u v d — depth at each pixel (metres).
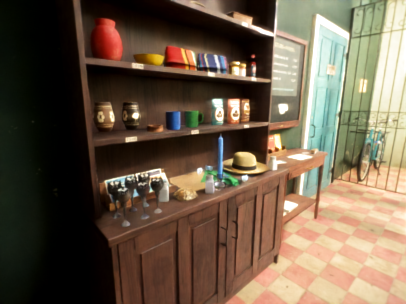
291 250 2.031
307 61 2.547
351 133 4.102
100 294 1.080
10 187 0.957
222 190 1.279
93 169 0.921
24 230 1.013
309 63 2.559
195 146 1.597
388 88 4.532
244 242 1.478
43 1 0.934
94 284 1.144
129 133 1.110
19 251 1.013
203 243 1.207
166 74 1.177
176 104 1.434
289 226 2.420
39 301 1.099
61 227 1.113
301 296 1.555
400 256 1.958
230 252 1.383
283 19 2.104
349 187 3.527
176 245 1.089
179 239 1.081
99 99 1.123
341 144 3.817
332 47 2.835
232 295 1.535
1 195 0.941
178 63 1.198
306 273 1.760
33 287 1.073
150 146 1.356
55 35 0.978
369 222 2.508
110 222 0.938
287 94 2.334
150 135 1.075
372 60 4.272
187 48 1.424
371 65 4.279
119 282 0.902
